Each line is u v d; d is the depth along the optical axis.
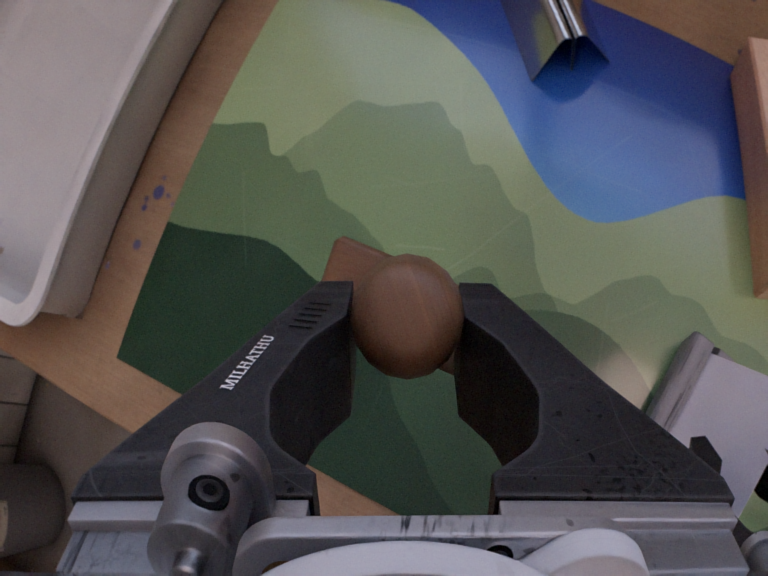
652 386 0.332
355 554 0.056
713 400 0.290
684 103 0.312
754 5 0.296
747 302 0.318
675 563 0.083
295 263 0.356
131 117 0.329
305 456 0.128
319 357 0.123
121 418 0.384
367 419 0.357
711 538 0.087
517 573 0.059
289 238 0.355
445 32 0.329
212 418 0.096
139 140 0.349
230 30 0.350
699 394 0.298
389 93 0.338
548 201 0.331
